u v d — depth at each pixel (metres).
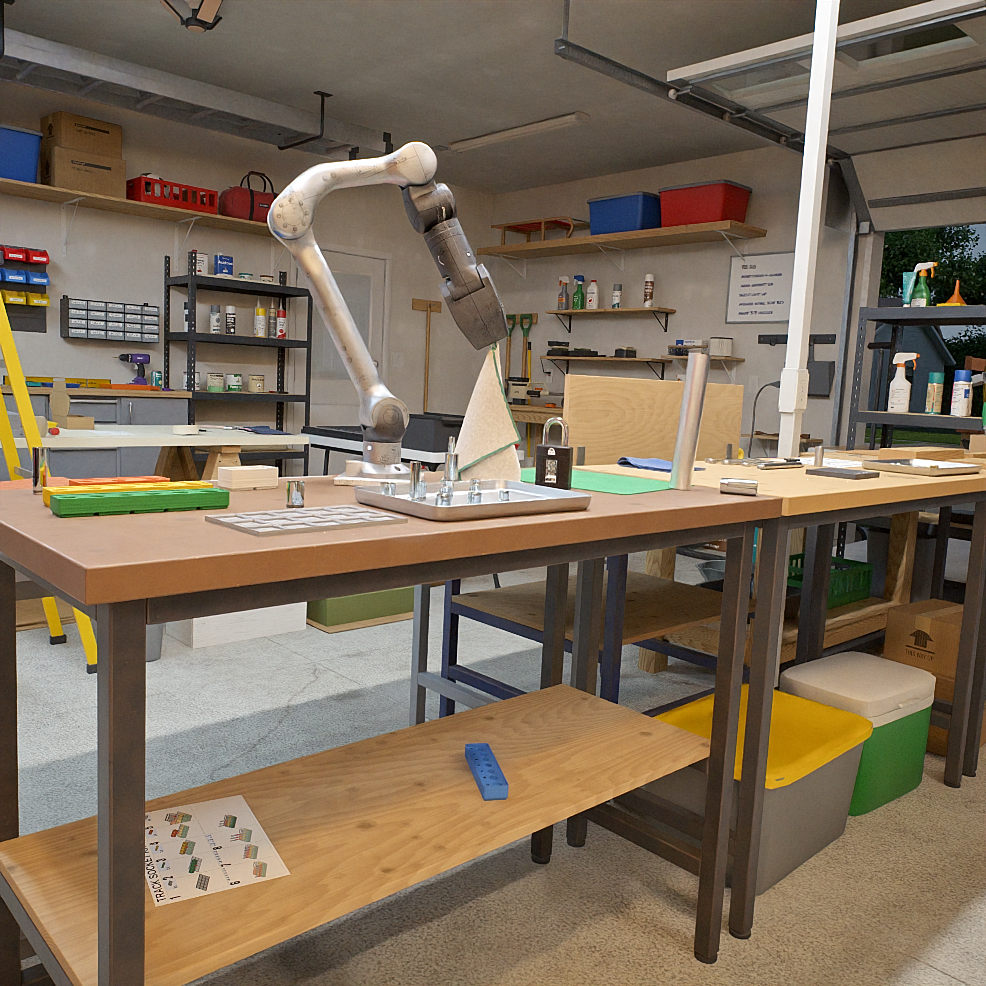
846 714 2.253
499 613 2.602
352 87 5.081
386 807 1.383
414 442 4.215
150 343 5.942
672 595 2.907
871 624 3.681
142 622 0.872
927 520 3.961
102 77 4.432
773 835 1.926
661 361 6.411
